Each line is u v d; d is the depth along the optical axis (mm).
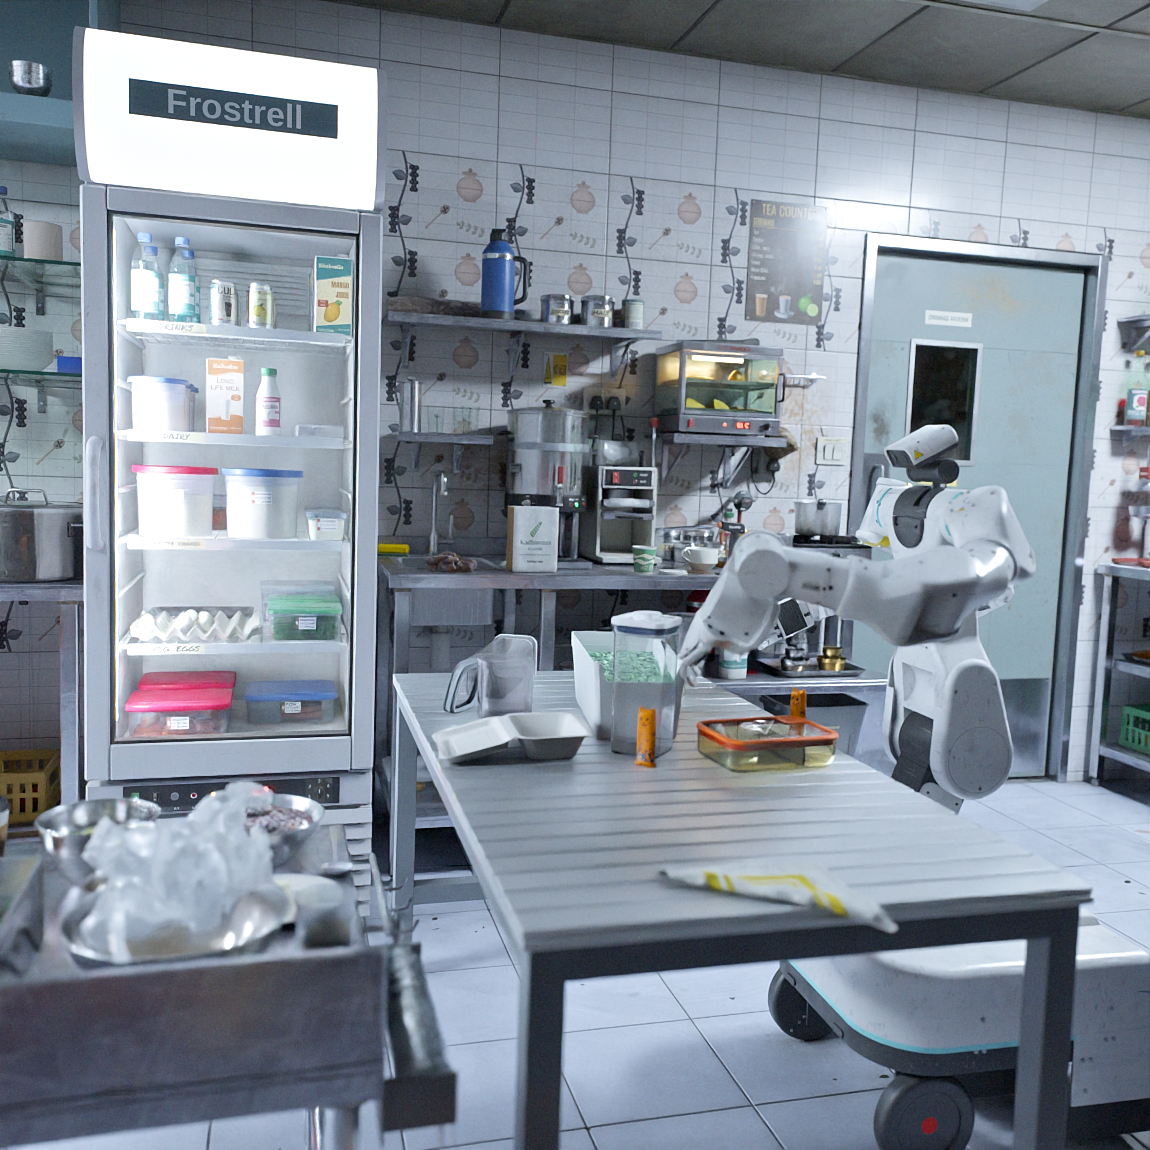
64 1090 1071
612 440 3767
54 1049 1065
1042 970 1388
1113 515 4408
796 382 3979
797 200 3909
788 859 1427
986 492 1833
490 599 3257
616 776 1775
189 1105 1105
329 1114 1173
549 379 3727
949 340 4191
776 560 1581
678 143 3771
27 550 2748
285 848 1639
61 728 2800
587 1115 2069
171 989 1088
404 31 3493
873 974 1925
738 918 1249
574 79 3653
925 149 4024
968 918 1340
